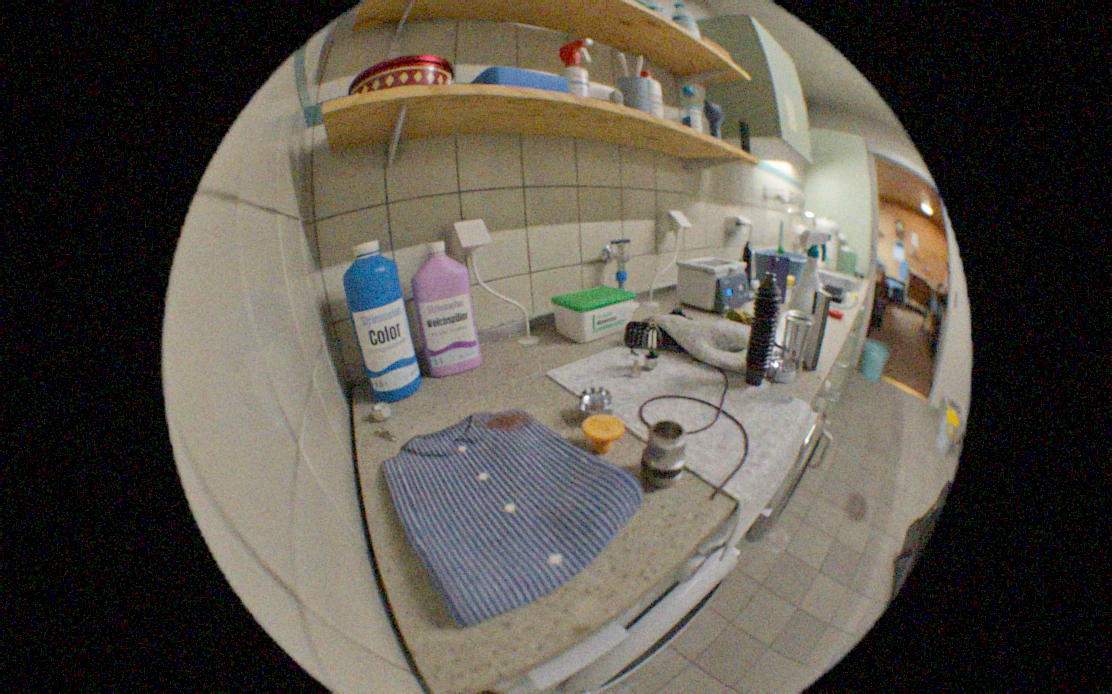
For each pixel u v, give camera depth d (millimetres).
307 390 274
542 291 792
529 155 648
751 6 544
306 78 213
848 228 1565
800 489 1211
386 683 94
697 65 667
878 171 2499
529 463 355
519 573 223
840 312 798
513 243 705
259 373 153
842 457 1311
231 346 112
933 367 1604
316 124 355
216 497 55
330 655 67
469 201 613
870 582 578
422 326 549
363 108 271
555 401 503
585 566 241
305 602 87
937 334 1990
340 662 70
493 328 734
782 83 690
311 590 103
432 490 319
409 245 572
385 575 227
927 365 1951
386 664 119
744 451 357
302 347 294
